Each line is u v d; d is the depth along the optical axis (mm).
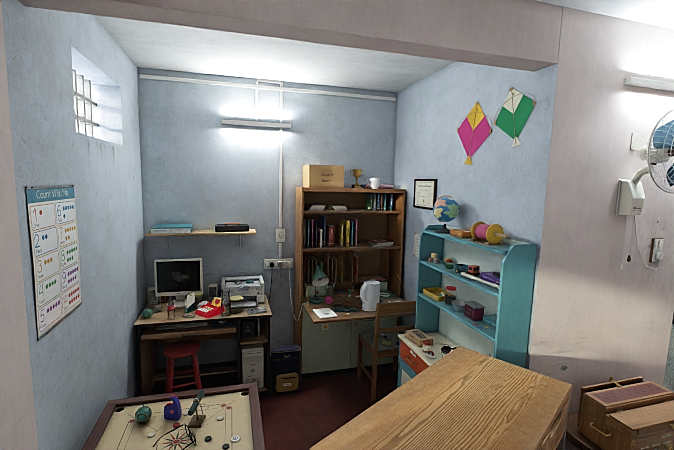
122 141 2504
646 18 1855
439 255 2748
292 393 3084
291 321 3524
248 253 3330
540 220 1904
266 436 2556
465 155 2511
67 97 1656
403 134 3411
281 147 3281
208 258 3240
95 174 1994
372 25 1517
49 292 1464
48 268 1455
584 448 1874
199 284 3068
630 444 1662
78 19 1780
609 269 2058
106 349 2136
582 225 1963
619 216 2029
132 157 2748
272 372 3062
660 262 2166
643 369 2245
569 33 1787
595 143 1917
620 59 1893
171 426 1753
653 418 1733
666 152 1813
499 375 1573
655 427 1693
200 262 3049
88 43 1906
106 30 2183
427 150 2997
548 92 1846
